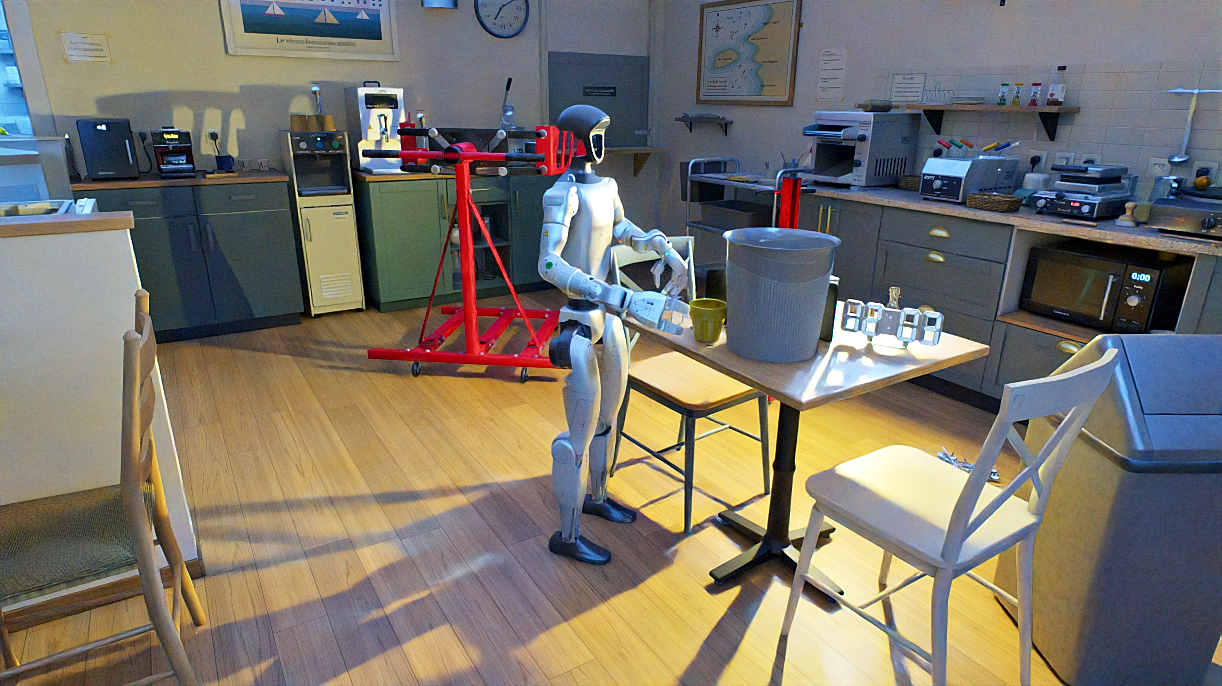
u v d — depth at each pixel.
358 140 4.372
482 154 3.073
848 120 3.742
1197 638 1.664
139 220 3.701
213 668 1.738
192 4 3.973
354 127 4.402
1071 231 2.735
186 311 3.937
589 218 1.882
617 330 2.163
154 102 4.004
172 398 3.265
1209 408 1.534
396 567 2.119
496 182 4.684
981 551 1.480
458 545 2.228
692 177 4.745
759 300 1.668
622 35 5.466
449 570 2.110
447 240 3.384
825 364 1.706
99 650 1.788
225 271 3.986
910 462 1.839
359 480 2.595
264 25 4.174
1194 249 2.417
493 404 3.253
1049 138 3.329
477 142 3.290
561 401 3.296
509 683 1.706
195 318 3.971
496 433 2.973
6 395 1.703
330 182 4.403
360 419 3.082
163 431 1.911
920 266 3.360
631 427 3.045
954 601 2.010
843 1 4.201
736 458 2.795
